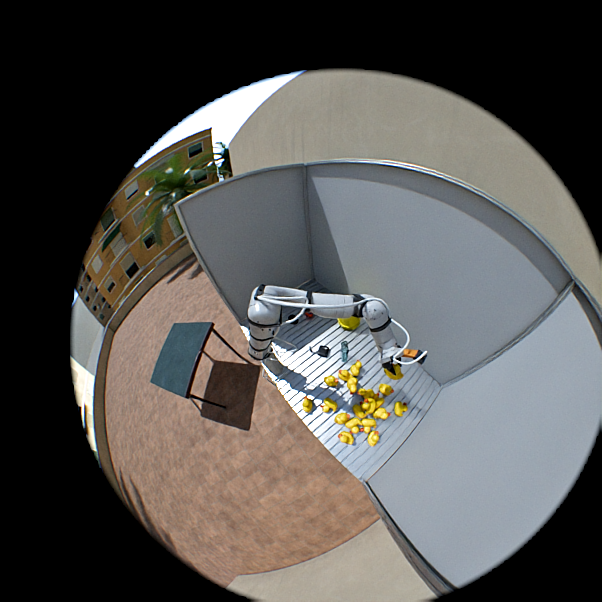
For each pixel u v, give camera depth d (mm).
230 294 961
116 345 1593
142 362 1578
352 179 533
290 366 1019
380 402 864
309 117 287
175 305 2376
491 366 528
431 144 217
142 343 1796
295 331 1163
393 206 522
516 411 233
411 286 746
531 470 76
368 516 986
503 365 433
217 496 891
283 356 1053
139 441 806
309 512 996
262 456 1283
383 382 988
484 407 396
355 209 666
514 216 186
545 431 101
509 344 438
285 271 1203
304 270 1343
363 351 1099
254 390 1655
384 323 468
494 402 359
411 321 892
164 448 983
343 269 1078
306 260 1275
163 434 1091
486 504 110
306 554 638
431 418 752
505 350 466
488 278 412
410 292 775
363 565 376
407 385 980
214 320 2160
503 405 304
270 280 1156
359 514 1003
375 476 661
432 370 975
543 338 239
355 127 294
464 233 387
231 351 1893
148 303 2500
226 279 863
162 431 1108
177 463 948
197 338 1180
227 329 2076
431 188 352
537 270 220
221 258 738
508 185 141
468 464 265
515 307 365
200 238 546
